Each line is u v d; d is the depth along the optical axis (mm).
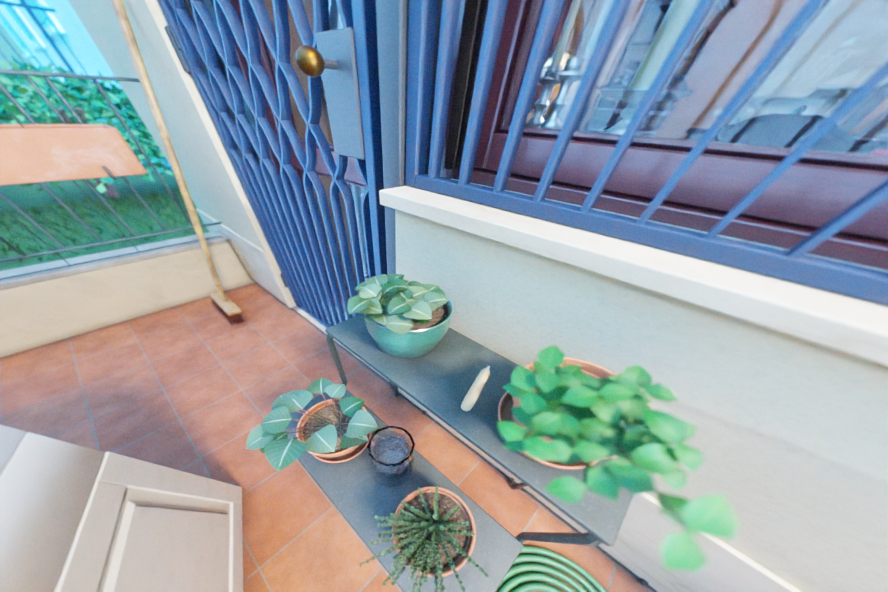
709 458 361
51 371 1070
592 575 662
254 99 595
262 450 396
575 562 680
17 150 777
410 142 397
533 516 753
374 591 625
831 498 293
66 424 904
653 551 553
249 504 748
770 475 321
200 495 593
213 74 645
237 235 1287
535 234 304
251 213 1038
